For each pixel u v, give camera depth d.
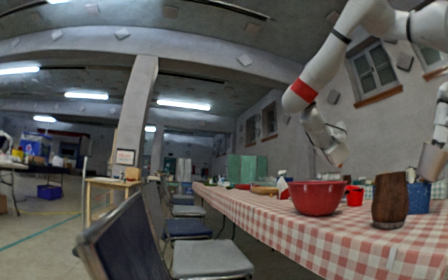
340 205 0.806
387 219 0.330
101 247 0.114
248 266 0.678
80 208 2.402
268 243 0.692
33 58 2.407
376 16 0.196
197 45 3.474
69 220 1.699
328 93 3.553
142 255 0.238
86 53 2.792
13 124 8.595
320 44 3.488
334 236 0.389
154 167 7.770
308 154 3.819
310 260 0.442
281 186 1.200
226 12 2.888
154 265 0.294
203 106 7.797
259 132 6.690
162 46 3.214
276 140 5.586
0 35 1.454
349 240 0.339
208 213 3.638
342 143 0.446
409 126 1.750
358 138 2.742
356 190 0.756
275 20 2.988
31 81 4.309
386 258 0.222
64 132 9.001
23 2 1.157
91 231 0.111
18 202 1.451
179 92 6.618
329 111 3.518
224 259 0.748
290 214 0.698
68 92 5.911
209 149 14.419
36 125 9.715
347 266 0.312
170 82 5.823
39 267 0.559
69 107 6.785
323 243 0.418
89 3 2.116
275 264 1.358
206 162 14.132
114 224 0.168
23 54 2.101
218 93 6.662
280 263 1.370
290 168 4.720
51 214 1.644
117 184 1.605
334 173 3.024
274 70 3.998
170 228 1.184
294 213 0.714
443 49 0.096
